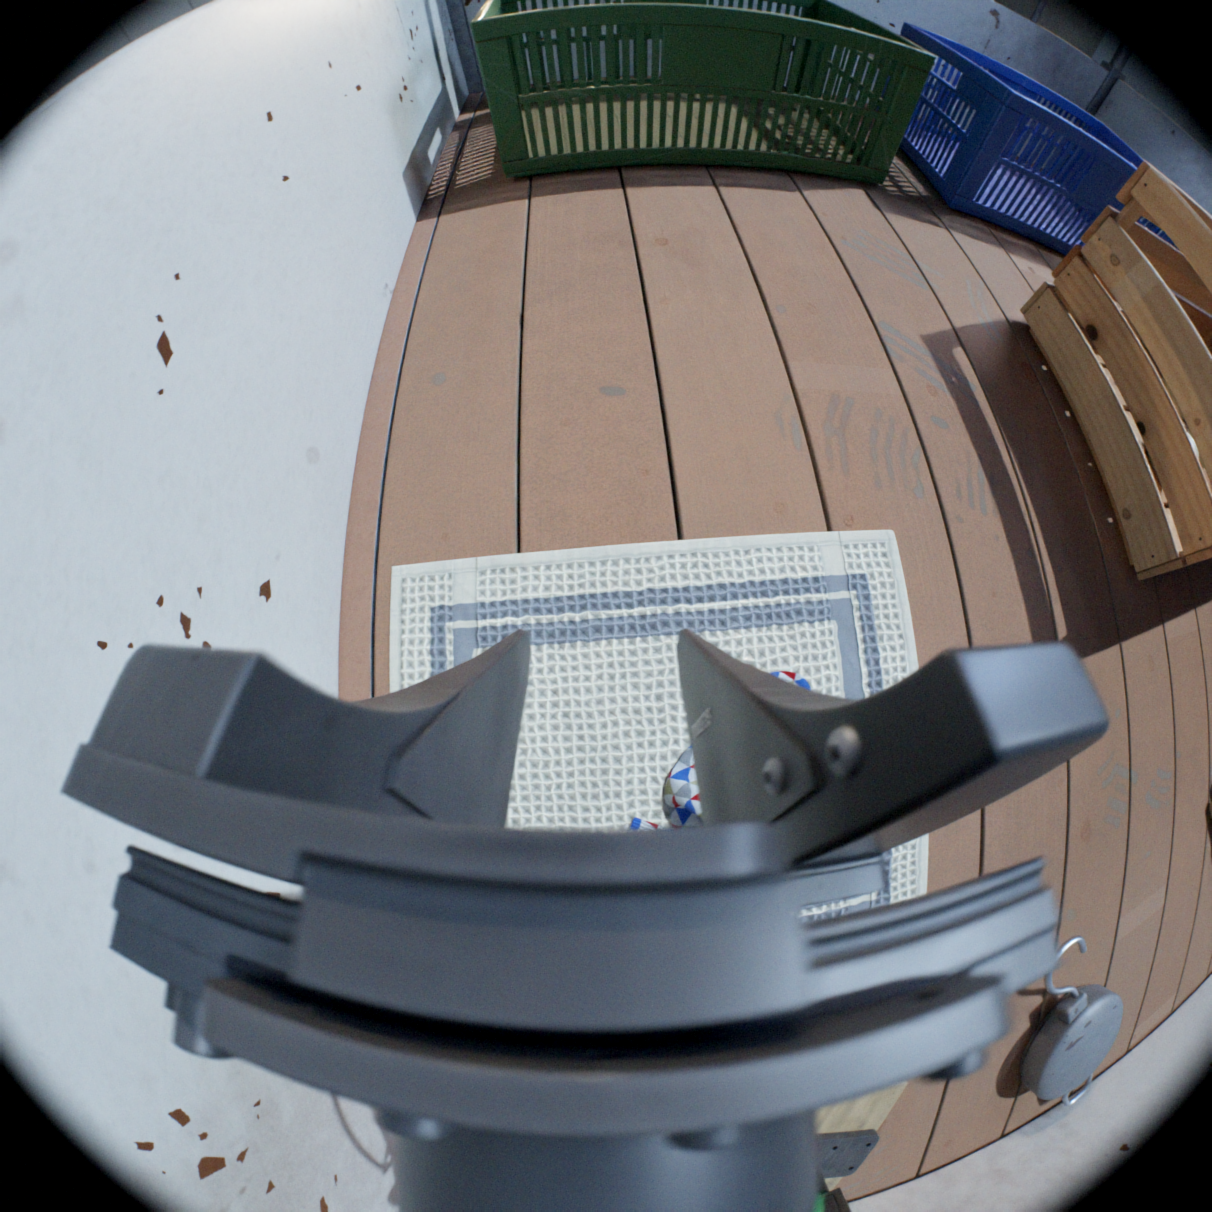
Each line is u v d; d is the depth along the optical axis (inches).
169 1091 3.05
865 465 14.54
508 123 15.33
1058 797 11.58
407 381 16.02
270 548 10.53
